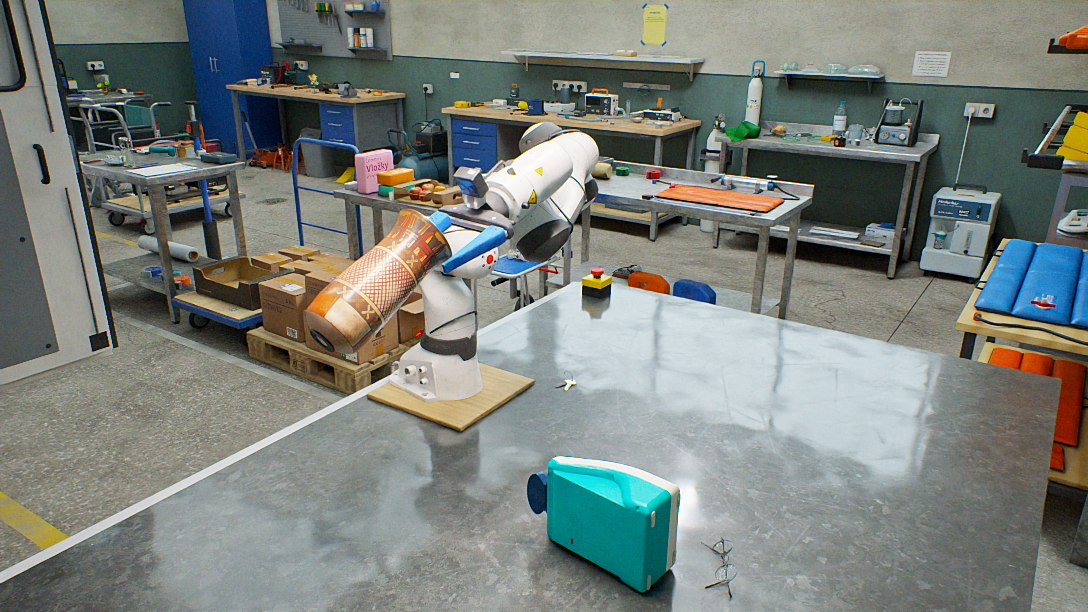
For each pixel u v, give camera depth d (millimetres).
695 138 6542
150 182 4232
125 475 3124
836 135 5676
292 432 1633
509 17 7216
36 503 2953
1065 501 3030
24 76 2462
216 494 1427
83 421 3520
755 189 4304
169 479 3098
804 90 5947
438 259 1172
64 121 2585
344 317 1073
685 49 6371
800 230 5867
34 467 3177
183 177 4378
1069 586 2591
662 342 2088
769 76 6061
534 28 7101
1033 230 5388
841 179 5983
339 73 8648
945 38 5348
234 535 1318
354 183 4381
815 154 5496
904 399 1799
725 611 1163
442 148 7631
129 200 6500
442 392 1739
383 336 3838
